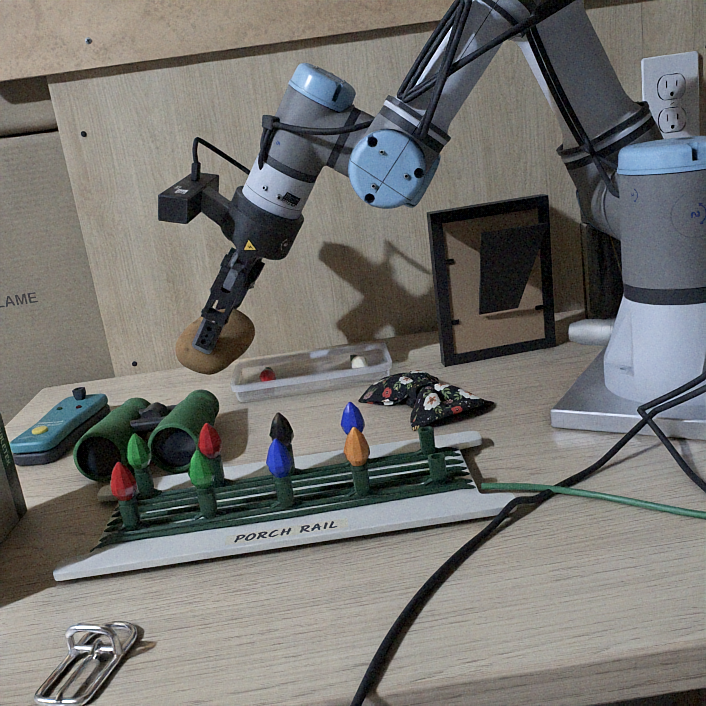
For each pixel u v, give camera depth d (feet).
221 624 1.571
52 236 3.336
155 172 3.213
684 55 3.190
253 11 3.034
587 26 2.370
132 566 1.784
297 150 2.515
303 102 2.462
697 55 3.192
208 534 1.860
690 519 1.708
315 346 3.447
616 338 2.294
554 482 1.951
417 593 1.549
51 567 1.882
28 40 3.016
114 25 3.020
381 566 1.694
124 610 1.665
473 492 1.882
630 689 1.356
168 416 2.350
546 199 2.801
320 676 1.385
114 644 1.487
